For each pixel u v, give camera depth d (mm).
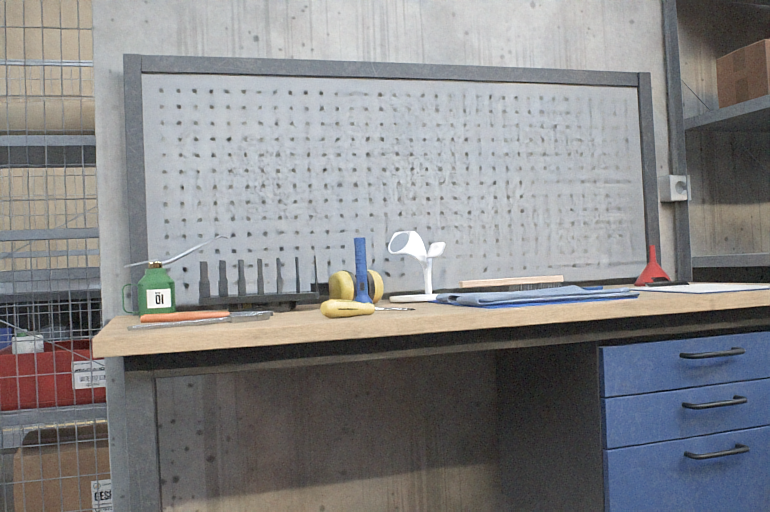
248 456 1805
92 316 5952
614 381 1436
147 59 1705
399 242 1769
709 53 2238
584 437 1501
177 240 1722
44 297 5850
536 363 1685
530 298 1413
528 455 1738
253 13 1837
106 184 1726
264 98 1790
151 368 1184
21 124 2213
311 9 1880
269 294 1579
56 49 5012
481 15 2018
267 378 1824
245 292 1651
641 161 2095
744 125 2103
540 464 1684
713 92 2238
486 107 1960
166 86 1723
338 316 1301
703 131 2223
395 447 1914
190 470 1764
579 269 2028
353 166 1850
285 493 1828
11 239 2072
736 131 2207
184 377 1766
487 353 1996
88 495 2231
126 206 1738
